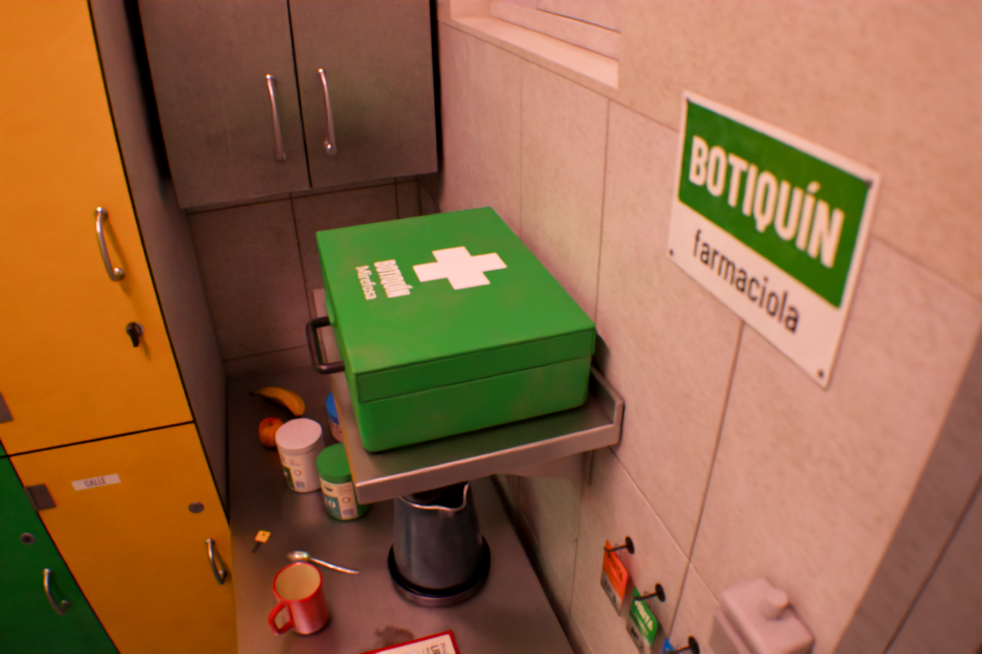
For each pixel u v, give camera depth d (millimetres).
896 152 346
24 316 972
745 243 493
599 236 738
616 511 822
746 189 480
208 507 1261
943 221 325
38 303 970
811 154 409
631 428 745
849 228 390
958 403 327
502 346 705
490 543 1231
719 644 524
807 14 386
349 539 1241
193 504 1244
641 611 752
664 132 574
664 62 551
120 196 939
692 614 671
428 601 1106
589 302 795
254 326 1671
